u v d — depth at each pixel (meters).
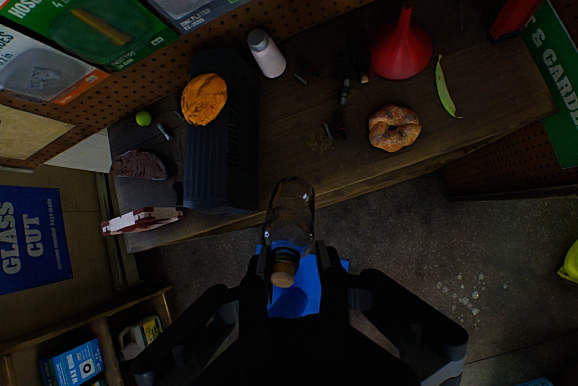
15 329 0.936
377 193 1.336
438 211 1.251
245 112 0.481
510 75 0.441
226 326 0.135
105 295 1.400
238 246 1.502
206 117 0.413
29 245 1.108
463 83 0.462
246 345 0.090
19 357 0.909
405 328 0.106
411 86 0.486
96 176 1.589
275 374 0.085
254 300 0.118
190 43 0.467
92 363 1.014
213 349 0.123
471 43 0.464
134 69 0.482
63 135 0.605
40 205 1.216
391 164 0.482
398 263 1.274
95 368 1.017
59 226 1.279
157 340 0.105
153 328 1.390
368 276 0.133
